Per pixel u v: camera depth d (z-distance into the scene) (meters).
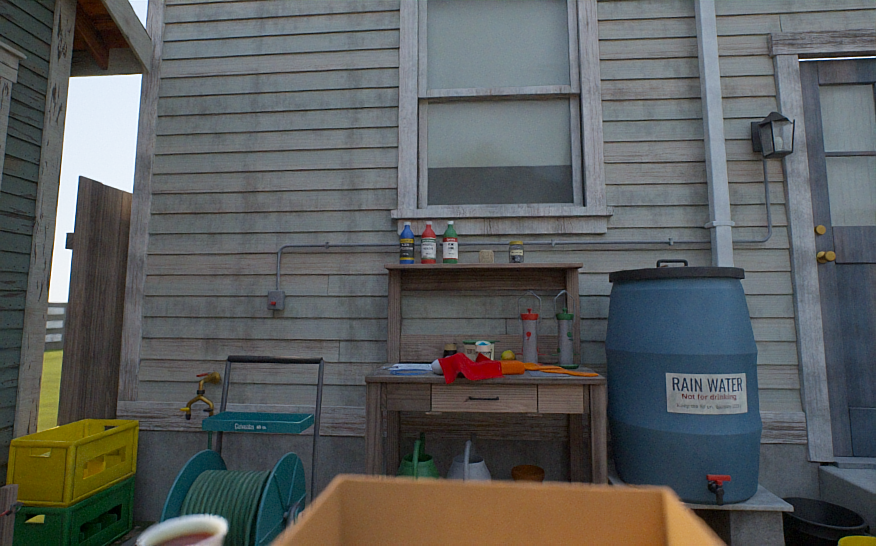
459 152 2.671
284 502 1.609
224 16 2.753
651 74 2.506
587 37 2.531
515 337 2.346
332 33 2.693
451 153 2.676
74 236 2.364
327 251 2.542
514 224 2.455
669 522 0.472
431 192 3.048
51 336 12.517
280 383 2.493
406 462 1.959
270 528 1.498
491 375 1.884
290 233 2.580
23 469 2.000
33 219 2.270
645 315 1.820
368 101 2.621
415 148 2.540
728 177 2.413
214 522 0.557
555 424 2.332
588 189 2.440
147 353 2.564
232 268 2.578
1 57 2.092
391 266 2.284
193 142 2.684
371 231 2.545
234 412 1.864
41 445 1.997
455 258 2.328
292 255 2.565
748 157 2.415
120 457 2.262
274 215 2.598
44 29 2.335
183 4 2.791
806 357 2.263
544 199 2.983
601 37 2.550
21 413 2.170
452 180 3.045
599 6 2.578
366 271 2.513
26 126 2.238
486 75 2.712
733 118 2.453
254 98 2.685
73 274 2.344
